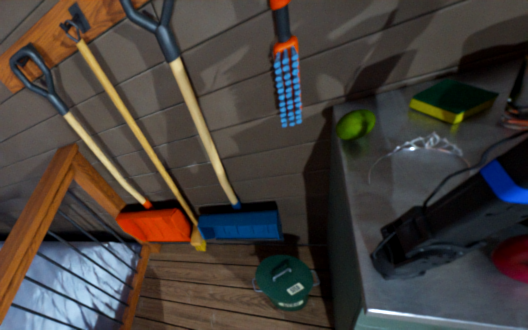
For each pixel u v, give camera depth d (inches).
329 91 27.46
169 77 31.44
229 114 33.27
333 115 28.39
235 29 25.20
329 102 28.41
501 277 15.32
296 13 22.84
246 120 33.28
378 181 21.79
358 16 21.83
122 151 45.77
